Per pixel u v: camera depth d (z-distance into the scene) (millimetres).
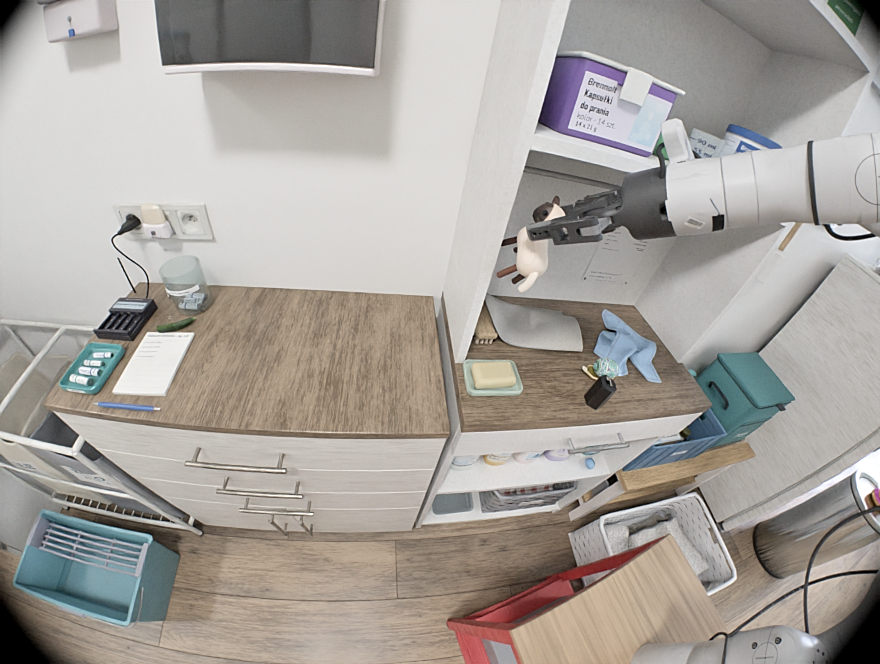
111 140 429
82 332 716
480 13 398
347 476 609
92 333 724
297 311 657
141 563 628
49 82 326
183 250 606
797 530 898
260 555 909
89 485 650
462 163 562
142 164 472
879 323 629
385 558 986
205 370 505
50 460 541
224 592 792
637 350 683
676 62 440
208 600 759
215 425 437
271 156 511
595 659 381
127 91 384
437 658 768
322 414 489
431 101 484
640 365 649
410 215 623
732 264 559
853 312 720
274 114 465
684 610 436
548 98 412
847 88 286
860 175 133
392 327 667
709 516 980
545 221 365
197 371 500
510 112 354
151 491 706
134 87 383
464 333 539
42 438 547
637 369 656
